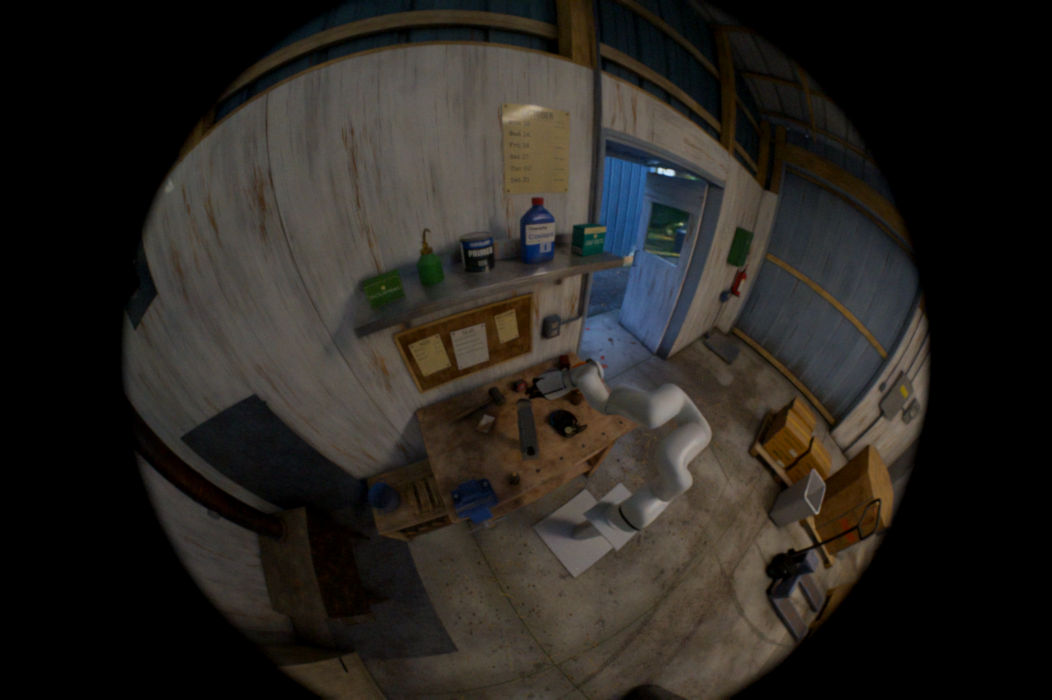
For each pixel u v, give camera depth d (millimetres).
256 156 193
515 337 1188
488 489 857
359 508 1386
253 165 205
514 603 974
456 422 1115
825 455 858
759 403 2019
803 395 1949
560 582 1087
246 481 663
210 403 422
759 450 1484
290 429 740
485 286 643
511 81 427
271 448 711
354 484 1208
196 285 232
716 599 695
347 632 509
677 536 1214
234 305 398
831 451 1170
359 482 1220
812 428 1114
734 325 2953
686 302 2102
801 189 1062
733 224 1627
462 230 748
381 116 362
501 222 795
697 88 626
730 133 852
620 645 632
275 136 197
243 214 277
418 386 1070
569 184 799
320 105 223
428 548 1245
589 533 1005
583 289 1218
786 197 1351
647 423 474
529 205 796
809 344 1766
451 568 1149
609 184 3577
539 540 1334
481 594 1017
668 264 2110
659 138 765
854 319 933
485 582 1089
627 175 3579
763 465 1451
